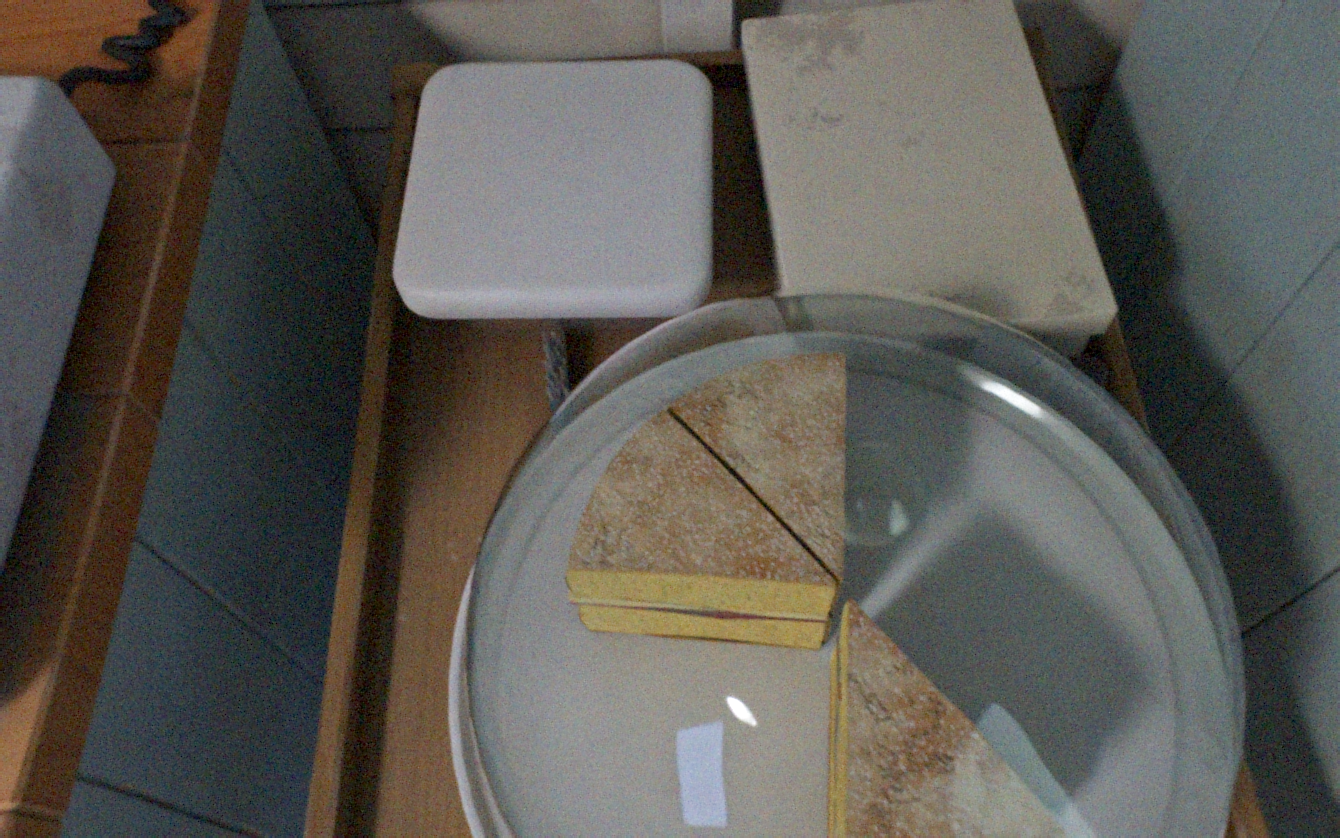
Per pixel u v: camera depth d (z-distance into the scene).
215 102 0.556
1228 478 0.586
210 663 0.525
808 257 0.531
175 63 0.546
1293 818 0.546
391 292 0.585
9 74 0.545
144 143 0.523
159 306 0.485
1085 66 0.768
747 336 0.586
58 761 0.398
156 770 0.472
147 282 0.481
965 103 0.575
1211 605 0.614
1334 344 0.486
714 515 0.350
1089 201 0.765
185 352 0.516
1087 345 0.572
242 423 0.575
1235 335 0.571
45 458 0.440
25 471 0.416
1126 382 0.540
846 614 0.344
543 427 0.563
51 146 0.441
